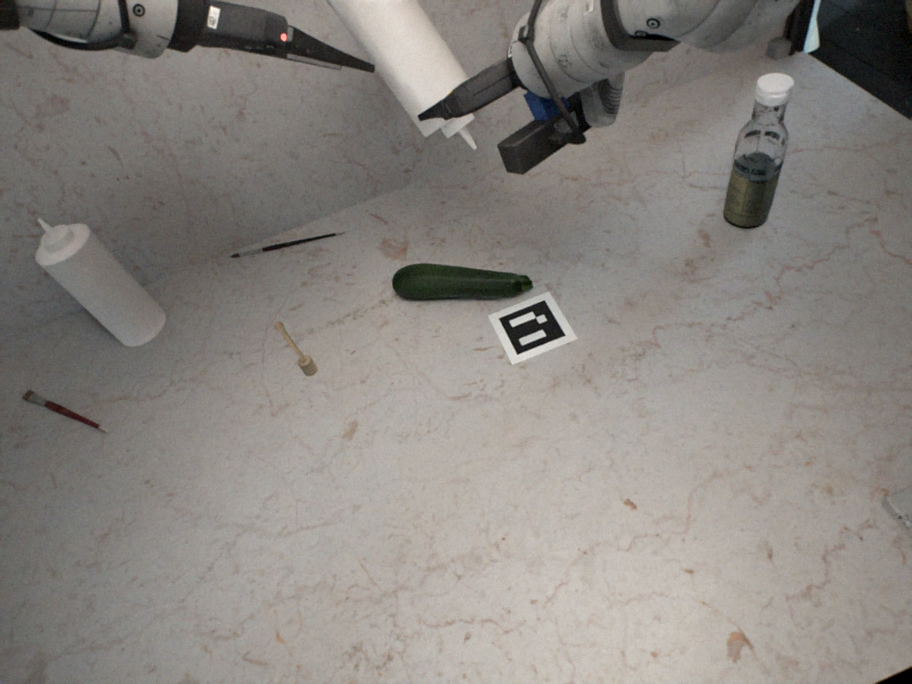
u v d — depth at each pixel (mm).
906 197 819
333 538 691
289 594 662
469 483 698
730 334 746
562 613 595
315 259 988
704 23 352
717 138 969
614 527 635
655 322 780
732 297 779
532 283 862
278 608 655
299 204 1017
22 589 731
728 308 770
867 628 533
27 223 893
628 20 366
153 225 961
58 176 857
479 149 1047
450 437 740
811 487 617
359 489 722
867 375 677
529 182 995
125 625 677
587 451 693
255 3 775
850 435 641
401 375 811
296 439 783
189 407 853
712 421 683
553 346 789
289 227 1045
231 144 904
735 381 707
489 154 1061
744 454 653
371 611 633
